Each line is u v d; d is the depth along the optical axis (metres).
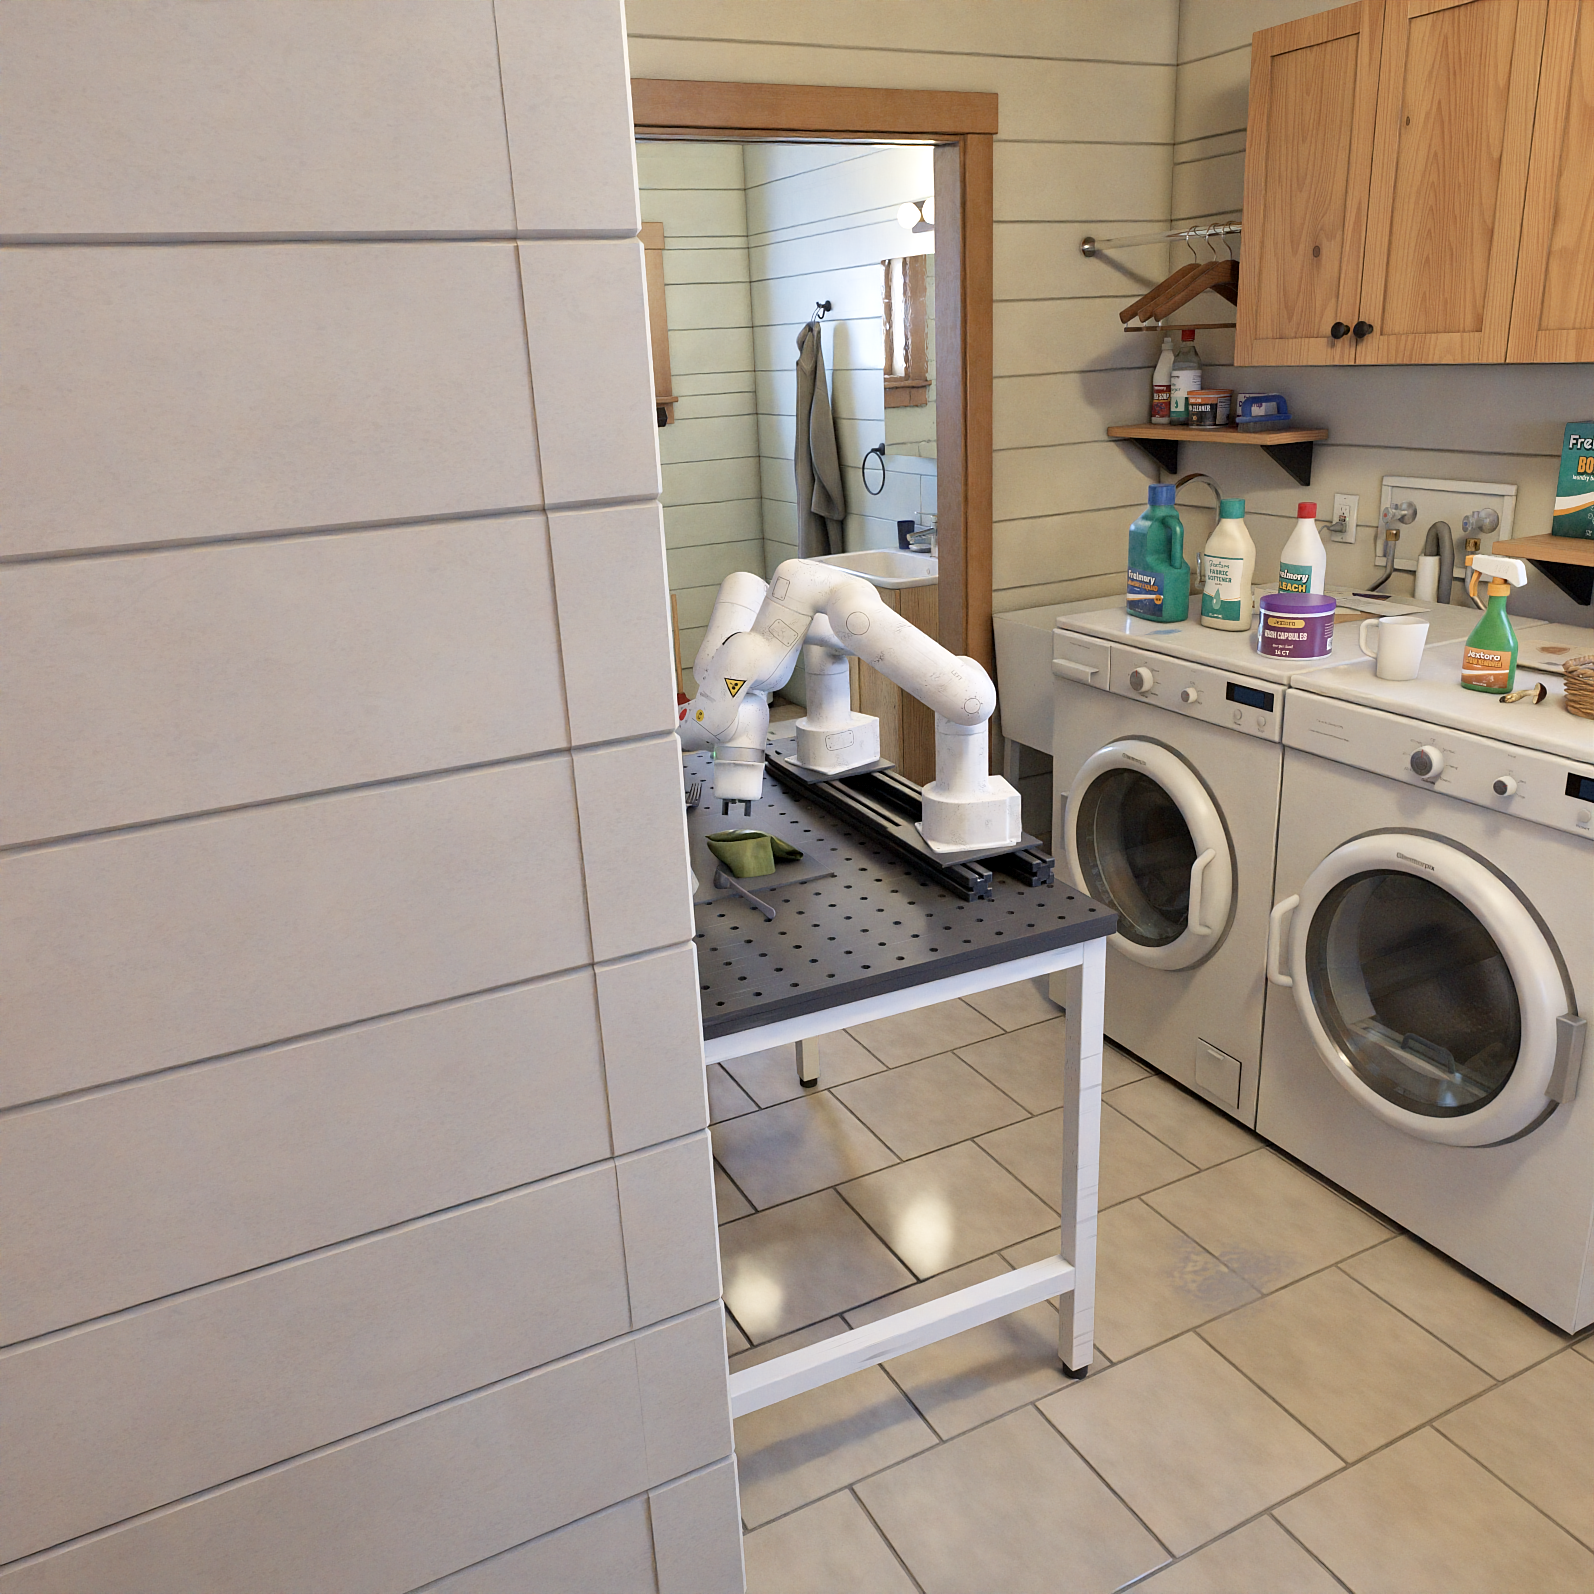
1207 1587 1.783
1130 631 2.835
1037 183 3.383
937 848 2.020
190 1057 0.976
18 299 0.806
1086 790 2.967
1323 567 2.644
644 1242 1.203
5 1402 0.982
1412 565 3.101
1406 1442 1.996
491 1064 1.088
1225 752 2.617
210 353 0.860
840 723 2.423
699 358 5.865
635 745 1.069
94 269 0.820
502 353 0.942
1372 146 2.638
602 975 1.111
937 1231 2.518
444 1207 1.103
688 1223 1.220
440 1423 1.157
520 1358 1.177
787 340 5.666
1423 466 3.043
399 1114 1.063
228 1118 1.001
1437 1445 1.988
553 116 0.914
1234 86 3.321
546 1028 1.102
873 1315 2.309
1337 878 2.361
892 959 1.781
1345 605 2.955
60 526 0.848
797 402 5.357
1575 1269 2.130
